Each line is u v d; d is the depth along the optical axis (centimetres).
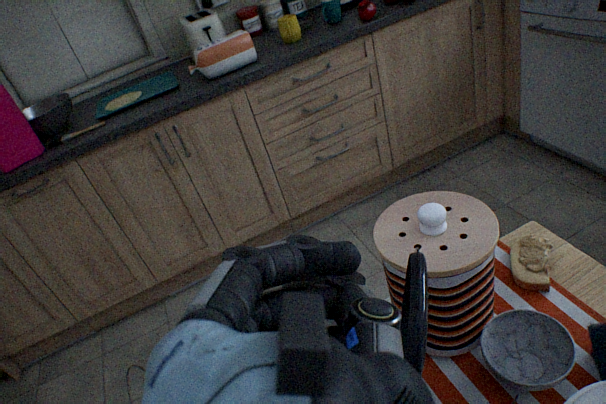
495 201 204.1
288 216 210.7
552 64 186.7
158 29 201.6
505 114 232.3
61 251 175.9
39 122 163.2
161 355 14.8
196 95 162.4
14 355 196.6
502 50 212.2
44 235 169.9
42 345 199.8
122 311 208.1
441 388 66.5
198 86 169.9
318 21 198.1
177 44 208.0
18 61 194.0
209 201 190.1
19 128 150.4
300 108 186.3
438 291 59.8
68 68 203.8
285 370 11.9
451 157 241.6
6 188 151.7
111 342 199.6
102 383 181.3
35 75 199.5
